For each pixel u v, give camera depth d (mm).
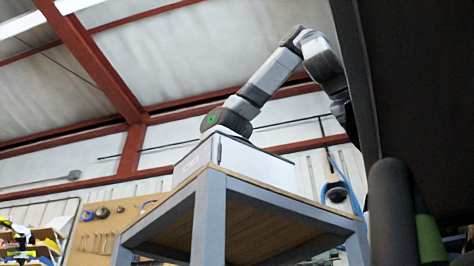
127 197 3159
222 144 977
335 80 874
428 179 962
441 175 949
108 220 3029
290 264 1015
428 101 748
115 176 3337
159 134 3706
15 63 3538
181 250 1026
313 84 3467
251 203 767
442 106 759
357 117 787
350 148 2880
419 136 831
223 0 3069
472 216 1090
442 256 513
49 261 2789
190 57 3510
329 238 923
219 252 613
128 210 3047
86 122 4152
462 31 615
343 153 2865
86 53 3149
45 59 3501
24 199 3591
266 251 1027
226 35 3320
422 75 697
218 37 3340
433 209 1085
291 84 3647
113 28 3272
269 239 969
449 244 1617
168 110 3917
